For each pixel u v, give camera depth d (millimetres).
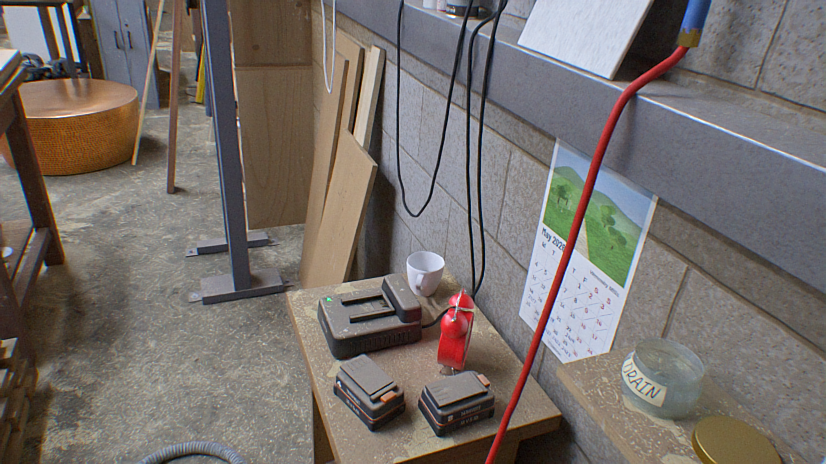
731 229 539
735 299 657
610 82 677
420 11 1159
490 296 1234
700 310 706
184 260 2618
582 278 919
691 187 577
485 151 1175
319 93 2562
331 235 1946
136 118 3570
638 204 783
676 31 688
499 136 1114
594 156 665
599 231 866
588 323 918
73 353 2028
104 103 3372
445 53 1074
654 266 770
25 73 2183
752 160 510
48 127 3117
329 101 2110
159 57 6115
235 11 2393
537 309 1056
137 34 4232
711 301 689
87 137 3250
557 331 1004
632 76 717
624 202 808
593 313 903
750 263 633
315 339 1097
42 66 4347
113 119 3334
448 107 1074
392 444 888
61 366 1968
